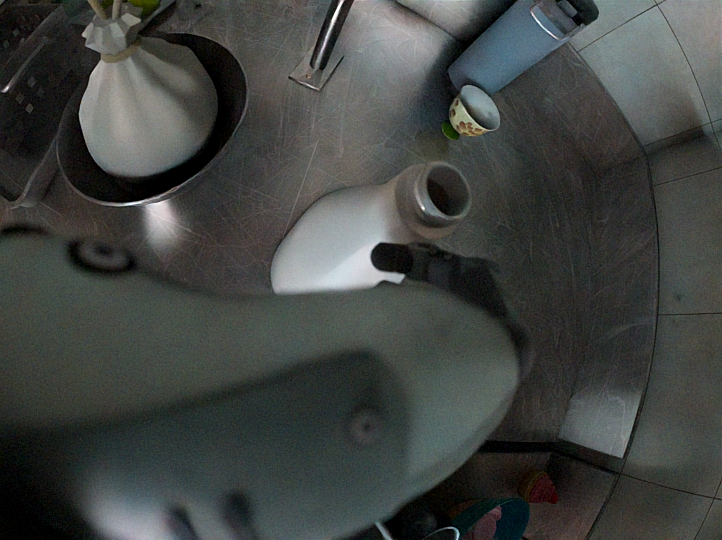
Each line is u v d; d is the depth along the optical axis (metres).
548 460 0.405
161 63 0.136
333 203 0.156
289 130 0.289
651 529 0.161
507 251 0.389
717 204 0.251
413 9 0.384
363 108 0.326
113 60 0.106
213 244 0.252
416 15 0.389
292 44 0.299
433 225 0.115
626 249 0.431
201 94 0.179
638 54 0.258
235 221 0.262
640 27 0.211
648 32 0.207
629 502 0.231
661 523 0.153
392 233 0.129
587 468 0.327
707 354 0.224
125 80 0.122
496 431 0.357
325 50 0.268
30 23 0.091
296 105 0.295
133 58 0.116
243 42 0.276
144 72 0.128
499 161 0.405
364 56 0.336
